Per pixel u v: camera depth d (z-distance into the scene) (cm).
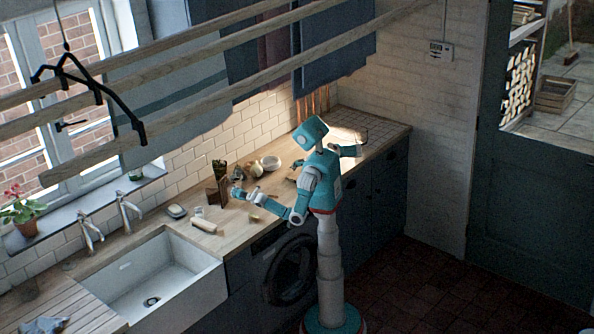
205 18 278.6
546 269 374.7
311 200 305.2
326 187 298.1
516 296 384.2
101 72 143.7
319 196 301.7
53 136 292.1
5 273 278.9
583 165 328.4
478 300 383.5
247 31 155.5
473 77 348.0
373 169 379.2
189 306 288.6
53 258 295.5
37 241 283.1
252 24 301.8
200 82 184.5
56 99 290.0
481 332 360.9
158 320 275.7
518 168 357.7
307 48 194.5
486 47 336.1
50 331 257.3
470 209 394.0
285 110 390.8
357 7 208.0
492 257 399.4
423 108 383.8
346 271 394.5
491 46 333.9
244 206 328.8
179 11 274.8
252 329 335.8
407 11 182.4
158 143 179.9
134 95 168.3
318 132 290.3
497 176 369.3
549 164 341.8
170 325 282.9
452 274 405.7
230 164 369.2
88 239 295.8
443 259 419.2
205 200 336.5
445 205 406.6
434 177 402.4
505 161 360.3
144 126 124.4
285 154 374.2
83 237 295.2
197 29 160.9
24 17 264.1
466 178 383.1
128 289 315.0
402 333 364.5
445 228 416.0
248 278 318.7
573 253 357.2
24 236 285.3
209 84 187.6
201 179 353.7
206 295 295.4
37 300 275.8
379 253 429.6
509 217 376.6
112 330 256.5
